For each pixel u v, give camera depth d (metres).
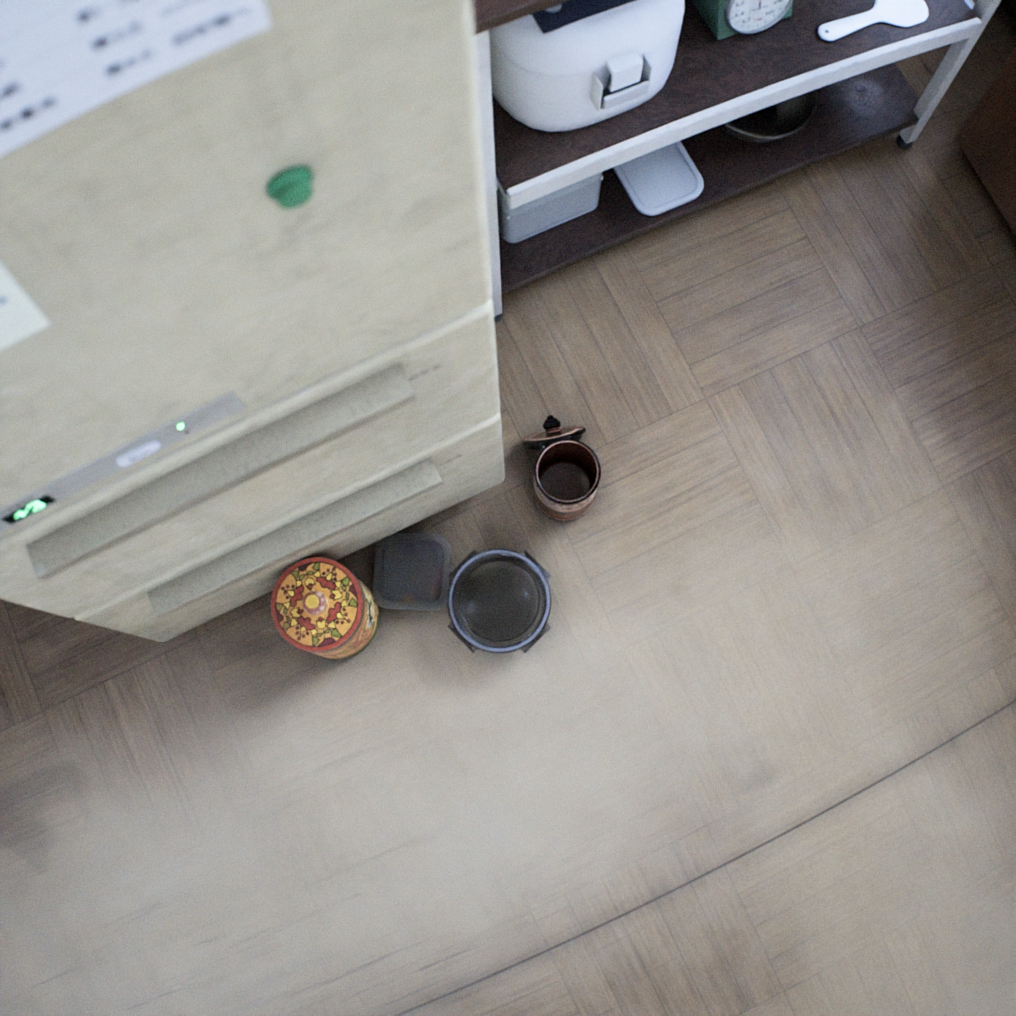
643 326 1.943
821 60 1.517
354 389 1.085
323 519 1.459
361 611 1.659
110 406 0.868
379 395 1.084
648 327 1.943
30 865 1.780
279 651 1.847
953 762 1.791
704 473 1.892
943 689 1.815
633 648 1.839
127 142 0.563
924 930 1.737
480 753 1.811
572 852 1.778
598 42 1.290
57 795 1.804
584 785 1.798
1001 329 1.935
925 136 2.013
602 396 1.920
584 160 1.485
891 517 1.873
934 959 1.727
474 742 1.814
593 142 1.493
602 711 1.821
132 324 0.761
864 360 1.926
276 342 0.911
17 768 1.813
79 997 1.735
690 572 1.861
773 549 1.866
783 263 1.963
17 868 1.779
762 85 1.509
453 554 1.873
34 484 0.934
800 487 1.885
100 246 0.647
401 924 1.759
